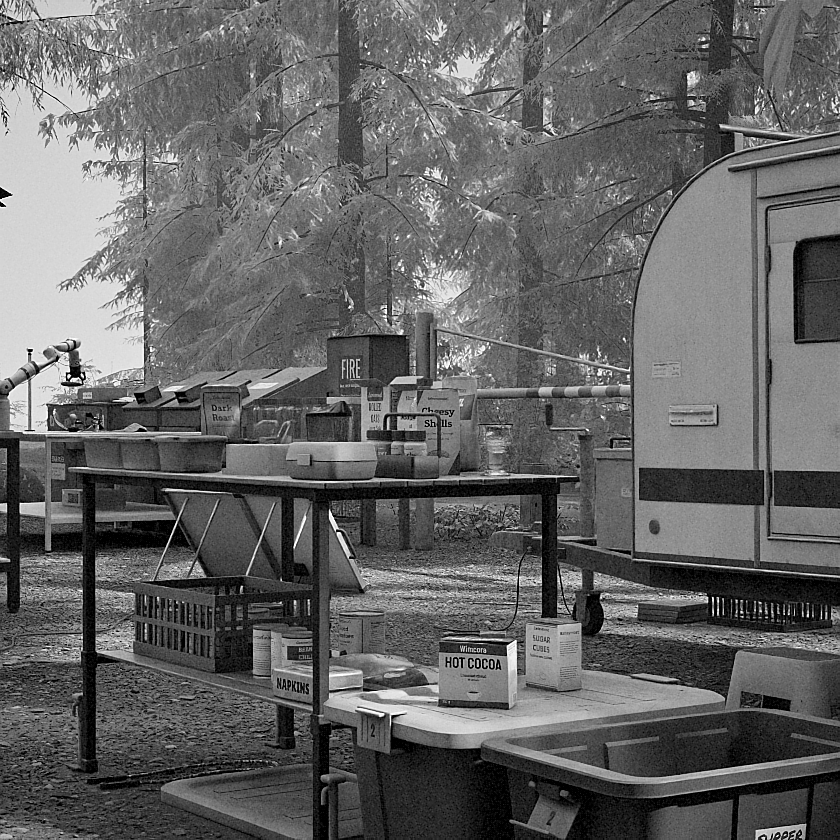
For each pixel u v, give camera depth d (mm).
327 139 42134
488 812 2972
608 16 20841
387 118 28113
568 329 29047
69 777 4192
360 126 29568
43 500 16416
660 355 5464
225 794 3861
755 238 5122
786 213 5017
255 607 4185
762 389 5101
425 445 3456
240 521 8720
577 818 2713
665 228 5444
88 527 4228
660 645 6616
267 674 3816
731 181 5205
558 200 31258
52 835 3600
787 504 5014
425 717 3005
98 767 4295
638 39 19026
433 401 3674
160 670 3973
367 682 3607
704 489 5298
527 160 21305
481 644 3155
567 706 3180
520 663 6109
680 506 5390
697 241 5326
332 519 8320
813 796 2743
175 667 4002
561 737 2948
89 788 4056
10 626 7218
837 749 2986
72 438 11195
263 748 4547
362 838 3489
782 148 5034
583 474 6883
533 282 32755
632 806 2589
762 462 5102
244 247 27703
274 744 4551
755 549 5124
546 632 3362
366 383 4070
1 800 3921
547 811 2721
